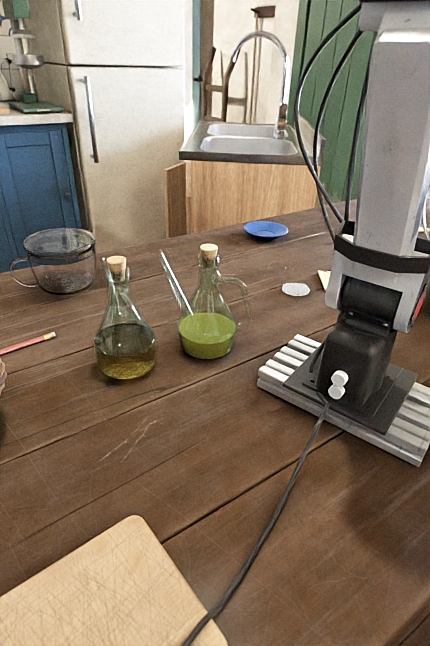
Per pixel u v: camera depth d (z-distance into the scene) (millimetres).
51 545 375
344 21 416
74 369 583
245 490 432
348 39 2696
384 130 319
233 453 469
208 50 4290
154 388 555
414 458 457
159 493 423
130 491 424
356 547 383
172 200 2008
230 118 4307
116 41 1765
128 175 2066
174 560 368
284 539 387
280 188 1497
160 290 785
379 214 371
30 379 563
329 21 2763
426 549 384
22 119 1731
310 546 382
